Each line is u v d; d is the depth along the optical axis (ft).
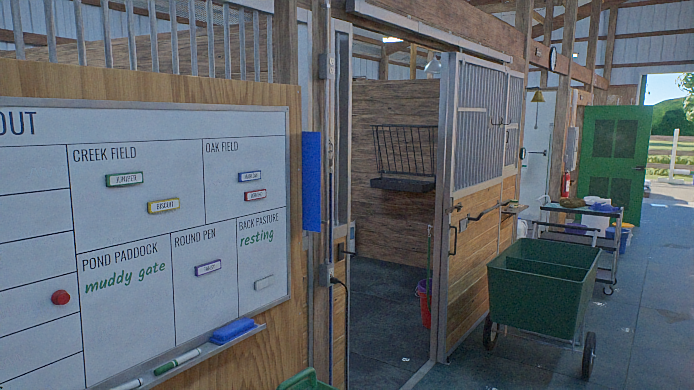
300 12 6.589
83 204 3.190
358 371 11.648
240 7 5.793
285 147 4.799
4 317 2.878
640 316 15.181
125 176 3.380
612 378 11.581
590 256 13.105
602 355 12.673
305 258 7.265
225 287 4.311
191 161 3.869
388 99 19.456
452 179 11.329
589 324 14.531
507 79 14.287
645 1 35.185
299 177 5.094
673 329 14.305
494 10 26.164
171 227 3.772
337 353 8.289
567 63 23.031
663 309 15.764
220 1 5.544
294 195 5.053
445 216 11.424
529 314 11.032
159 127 3.600
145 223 3.581
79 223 3.181
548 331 10.881
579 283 10.316
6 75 2.801
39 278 3.014
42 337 3.065
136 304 3.587
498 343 13.230
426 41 9.968
